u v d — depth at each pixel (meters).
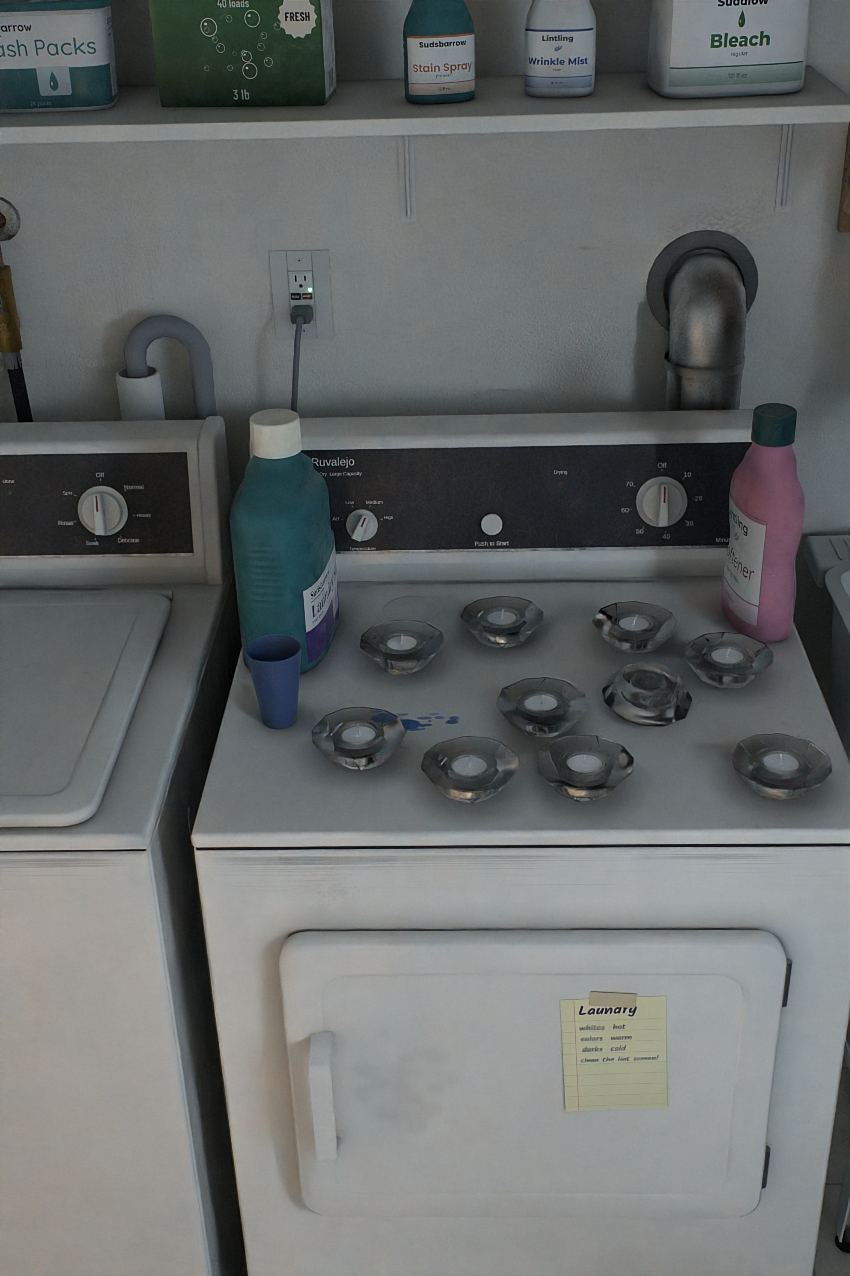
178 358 2.080
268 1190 1.745
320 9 1.684
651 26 1.722
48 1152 1.723
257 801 1.537
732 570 1.801
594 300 2.023
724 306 1.923
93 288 2.034
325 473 1.923
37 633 1.828
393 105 1.723
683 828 1.476
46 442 1.930
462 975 1.538
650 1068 1.594
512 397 2.094
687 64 1.673
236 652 2.063
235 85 1.730
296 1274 1.816
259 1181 1.738
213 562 1.955
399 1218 1.762
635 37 1.859
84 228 1.994
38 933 1.561
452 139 1.924
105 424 1.978
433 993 1.551
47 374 2.097
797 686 1.703
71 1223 1.781
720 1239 1.764
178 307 2.044
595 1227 1.760
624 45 1.863
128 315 2.052
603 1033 1.571
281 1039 1.626
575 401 2.095
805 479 2.144
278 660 1.662
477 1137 1.654
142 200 1.974
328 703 1.701
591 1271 1.798
